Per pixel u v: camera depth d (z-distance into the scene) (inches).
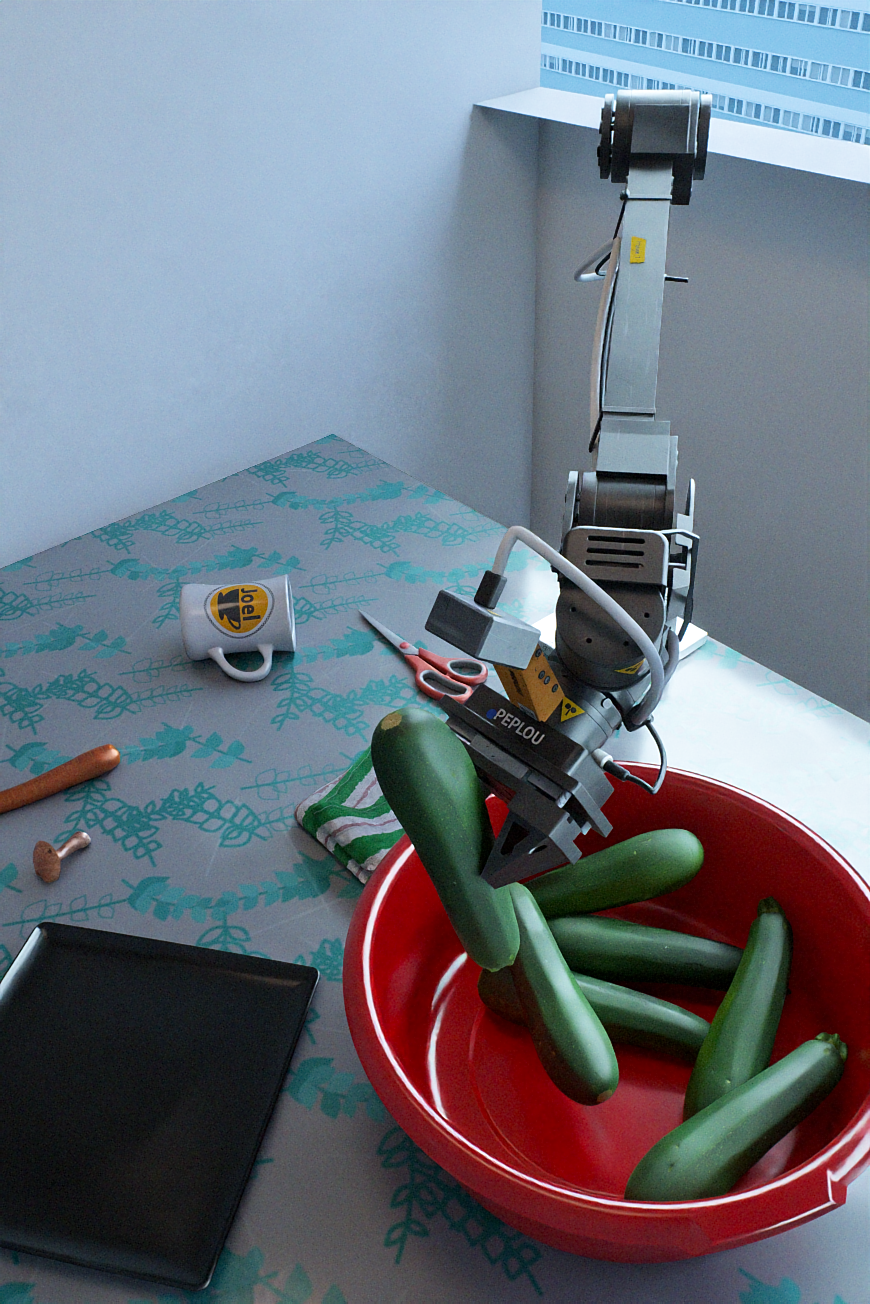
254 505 61.89
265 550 58.19
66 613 54.30
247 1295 29.40
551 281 78.19
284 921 39.08
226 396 65.51
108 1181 31.58
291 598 52.05
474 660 49.62
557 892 35.92
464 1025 35.49
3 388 56.10
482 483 84.94
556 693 24.75
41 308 55.66
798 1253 29.77
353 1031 29.57
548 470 86.89
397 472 64.31
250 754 45.91
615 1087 30.89
